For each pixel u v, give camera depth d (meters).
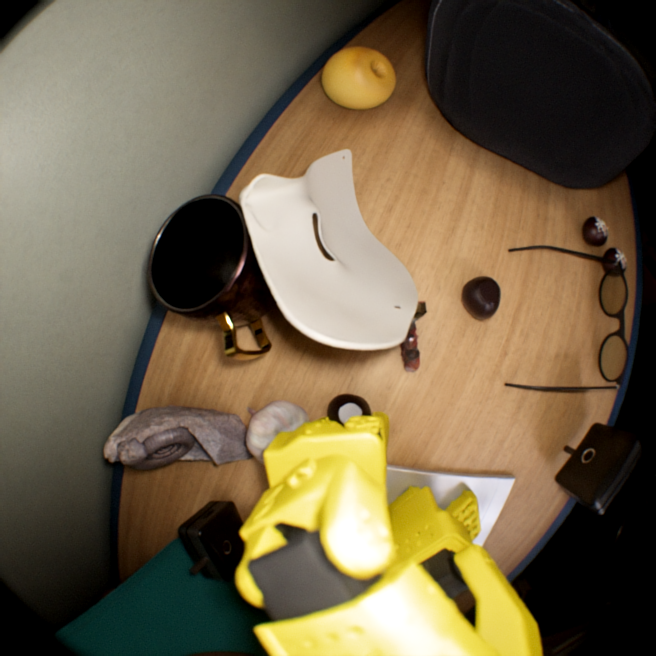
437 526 0.116
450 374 0.217
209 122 0.234
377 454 0.123
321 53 0.309
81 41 0.050
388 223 0.243
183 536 0.167
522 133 0.143
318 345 0.241
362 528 0.057
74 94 0.084
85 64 0.072
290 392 0.240
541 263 0.210
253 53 0.211
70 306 0.178
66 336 0.181
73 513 0.194
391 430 0.220
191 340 0.266
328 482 0.089
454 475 0.196
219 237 0.230
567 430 0.182
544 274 0.208
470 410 0.209
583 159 0.120
